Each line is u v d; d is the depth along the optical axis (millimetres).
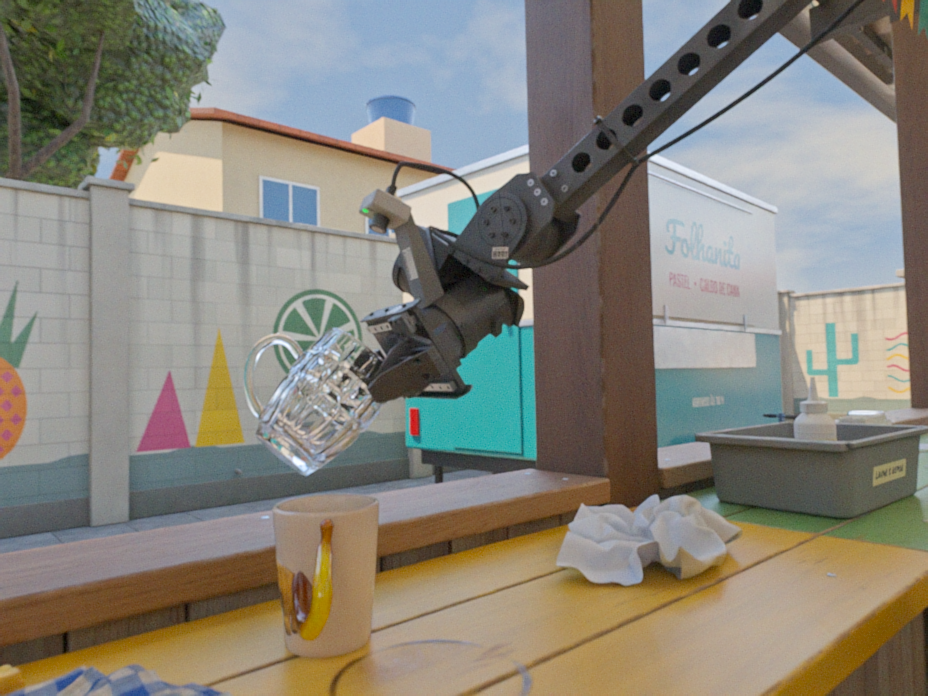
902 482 976
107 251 5416
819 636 488
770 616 530
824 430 1070
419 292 587
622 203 999
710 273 5300
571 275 995
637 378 1004
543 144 1040
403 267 627
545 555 723
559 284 1012
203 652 483
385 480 7224
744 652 463
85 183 5373
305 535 466
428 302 584
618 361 973
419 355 509
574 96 994
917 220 2372
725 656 457
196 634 518
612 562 668
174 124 9222
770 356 6172
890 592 580
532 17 1062
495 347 4701
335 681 431
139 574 521
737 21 484
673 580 627
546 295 1032
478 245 574
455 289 599
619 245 988
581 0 986
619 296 982
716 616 532
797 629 502
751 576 634
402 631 515
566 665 449
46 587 486
